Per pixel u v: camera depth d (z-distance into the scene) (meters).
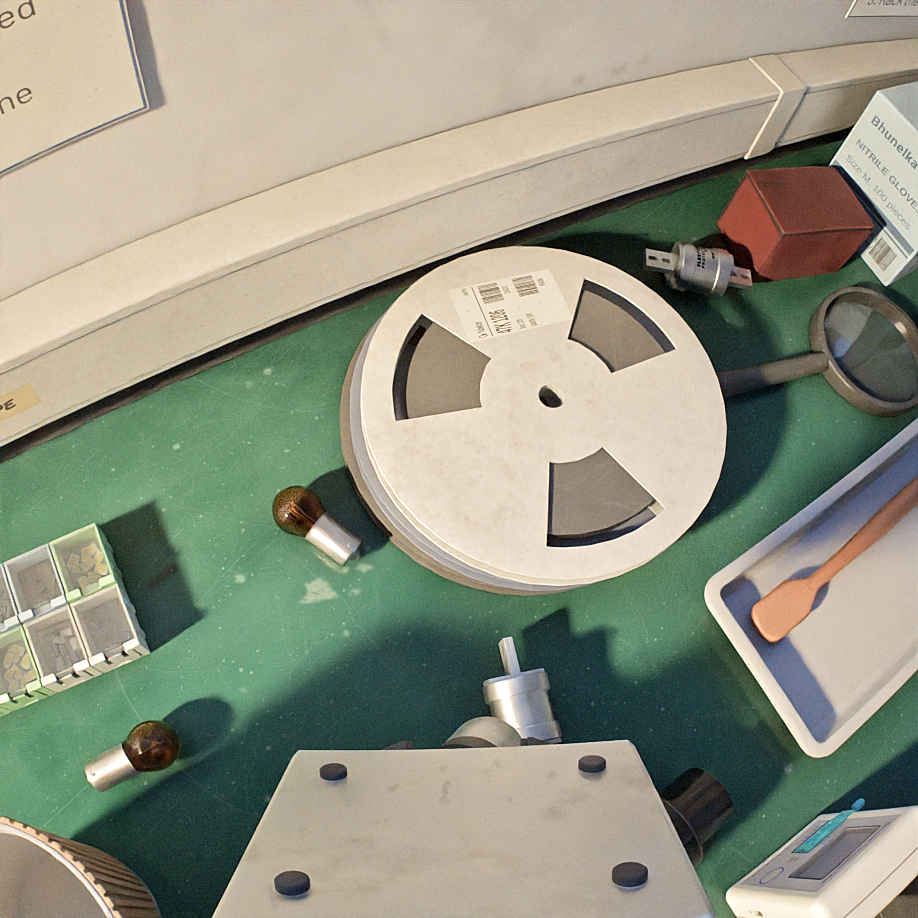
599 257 0.473
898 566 0.415
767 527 0.417
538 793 0.158
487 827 0.144
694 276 0.450
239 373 0.415
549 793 0.157
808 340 0.470
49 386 0.326
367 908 0.117
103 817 0.323
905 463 0.442
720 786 0.331
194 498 0.386
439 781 0.166
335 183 0.345
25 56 0.213
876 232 0.483
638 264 0.474
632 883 0.119
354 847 0.138
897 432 0.453
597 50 0.364
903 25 0.462
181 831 0.326
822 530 0.417
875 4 0.420
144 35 0.237
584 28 0.345
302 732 0.351
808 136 0.485
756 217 0.456
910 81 0.477
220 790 0.336
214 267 0.322
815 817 0.359
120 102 0.255
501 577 0.365
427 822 0.147
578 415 0.387
